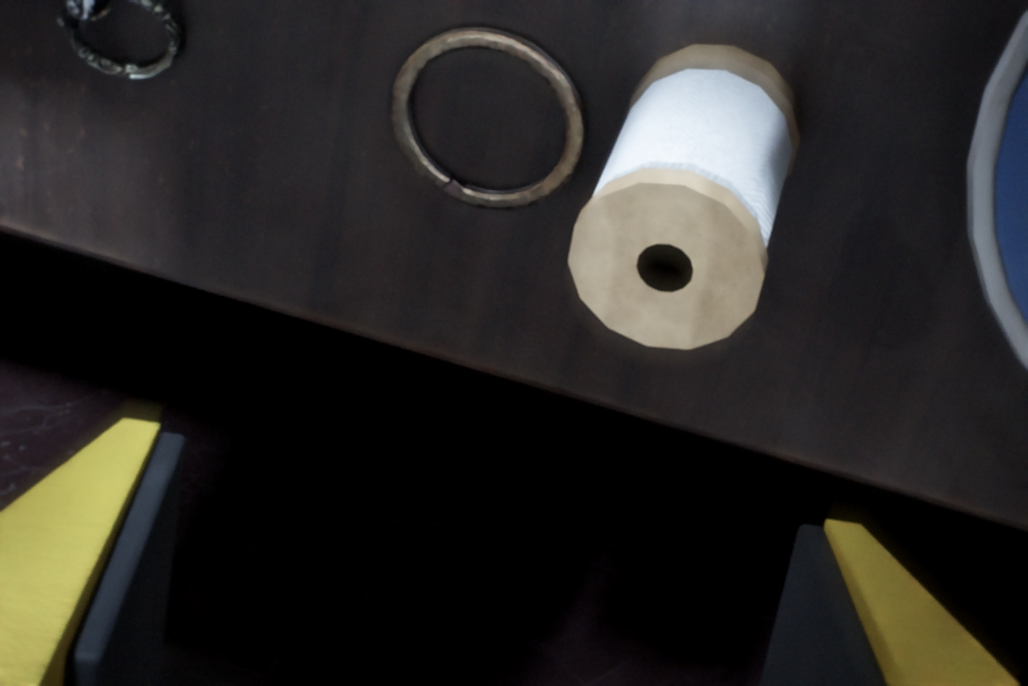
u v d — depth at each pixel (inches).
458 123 11.15
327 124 11.40
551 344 11.97
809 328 11.39
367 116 11.29
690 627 13.38
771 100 10.33
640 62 10.59
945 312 11.07
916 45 10.10
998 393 11.32
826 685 4.77
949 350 11.22
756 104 10.03
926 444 11.69
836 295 11.20
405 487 14.07
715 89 9.99
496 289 11.82
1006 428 11.46
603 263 9.48
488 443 14.65
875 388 11.53
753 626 13.50
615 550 13.90
